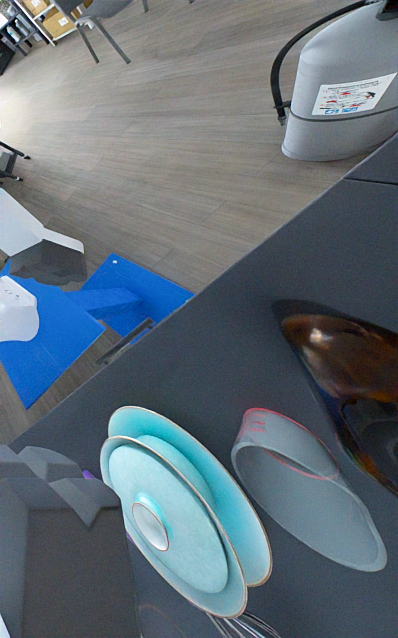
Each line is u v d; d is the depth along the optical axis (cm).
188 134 110.2
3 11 258.1
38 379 45.8
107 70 174.1
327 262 19.3
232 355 21.5
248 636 16.2
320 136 63.5
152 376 25.5
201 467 19.8
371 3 37.5
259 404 19.4
